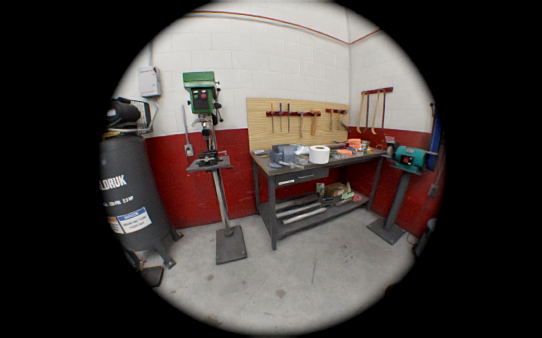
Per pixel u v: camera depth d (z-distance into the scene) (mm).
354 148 1411
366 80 1443
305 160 1015
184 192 1345
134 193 749
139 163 794
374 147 1536
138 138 793
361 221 1476
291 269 995
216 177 1112
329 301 708
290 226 1279
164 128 1109
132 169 735
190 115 1166
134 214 746
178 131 1166
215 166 813
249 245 1260
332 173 2045
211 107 778
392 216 1170
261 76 1287
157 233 903
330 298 728
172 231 1218
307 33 1287
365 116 1583
